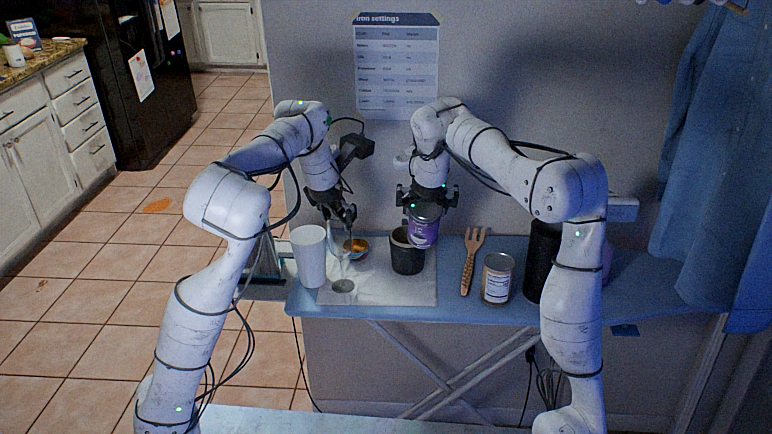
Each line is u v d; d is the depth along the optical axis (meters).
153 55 3.876
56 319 2.679
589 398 0.902
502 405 2.132
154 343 2.545
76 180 3.418
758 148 1.020
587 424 0.913
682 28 1.376
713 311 1.187
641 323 1.877
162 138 4.040
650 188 1.611
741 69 1.133
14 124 2.881
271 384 2.345
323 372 2.098
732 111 1.171
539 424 0.929
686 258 1.371
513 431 1.289
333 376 2.106
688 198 1.309
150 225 3.358
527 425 2.167
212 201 0.781
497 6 1.376
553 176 0.779
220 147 4.252
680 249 1.376
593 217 0.831
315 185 1.184
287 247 1.629
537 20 1.387
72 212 3.484
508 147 0.875
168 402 0.926
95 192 3.690
